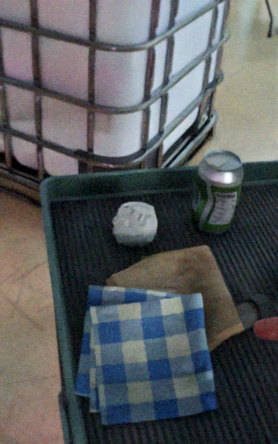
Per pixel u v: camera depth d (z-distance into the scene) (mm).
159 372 588
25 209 2045
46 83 1708
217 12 1999
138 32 1519
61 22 1543
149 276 659
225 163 727
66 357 555
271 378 595
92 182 824
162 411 550
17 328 1597
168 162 2154
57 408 1394
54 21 1552
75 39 1515
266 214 834
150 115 1740
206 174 721
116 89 1617
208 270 672
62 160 1876
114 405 552
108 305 619
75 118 1735
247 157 2452
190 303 623
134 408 551
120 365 592
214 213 757
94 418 541
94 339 610
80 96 1672
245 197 866
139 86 1650
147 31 1546
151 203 835
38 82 1705
